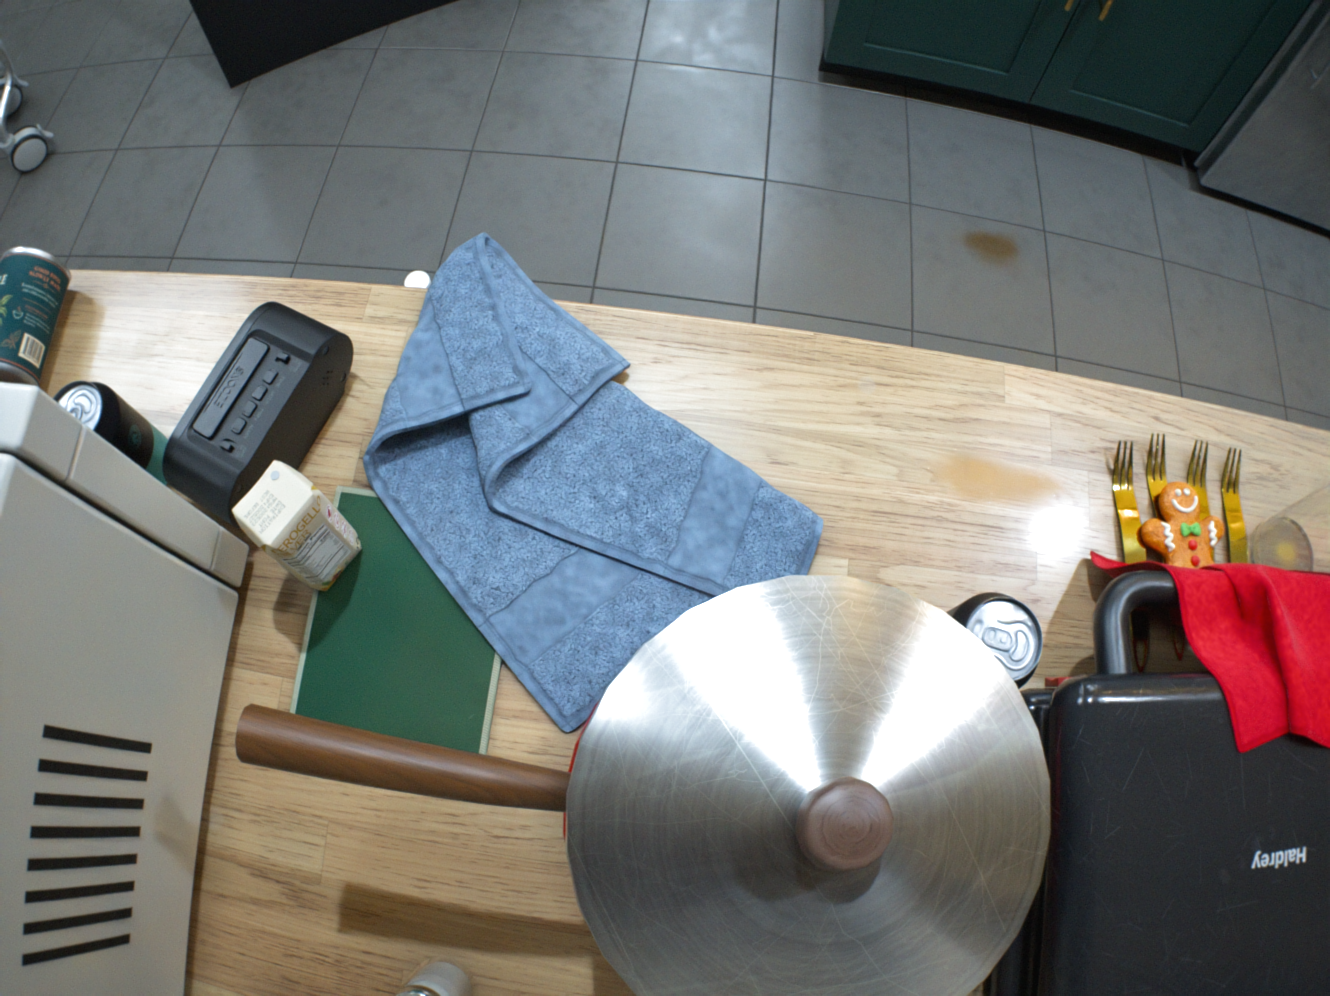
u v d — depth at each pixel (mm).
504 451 566
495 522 572
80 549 362
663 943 319
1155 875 404
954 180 1773
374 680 544
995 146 1809
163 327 621
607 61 1847
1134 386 1638
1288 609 472
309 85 1825
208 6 1582
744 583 565
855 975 312
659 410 607
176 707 467
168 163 1760
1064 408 616
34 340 571
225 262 1677
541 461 586
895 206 1744
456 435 594
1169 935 393
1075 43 1543
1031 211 1757
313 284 632
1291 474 606
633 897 325
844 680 345
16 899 304
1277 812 413
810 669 347
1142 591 477
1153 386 1640
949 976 317
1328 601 475
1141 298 1704
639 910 323
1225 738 427
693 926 318
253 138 1778
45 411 324
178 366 611
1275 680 438
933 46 1658
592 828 336
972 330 1661
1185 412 619
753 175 1756
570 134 1779
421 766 348
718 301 1664
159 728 448
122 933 397
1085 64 1599
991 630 463
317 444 594
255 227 1703
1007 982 458
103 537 382
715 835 323
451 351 590
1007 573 578
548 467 585
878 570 577
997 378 621
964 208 1751
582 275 1674
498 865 515
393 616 556
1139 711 432
